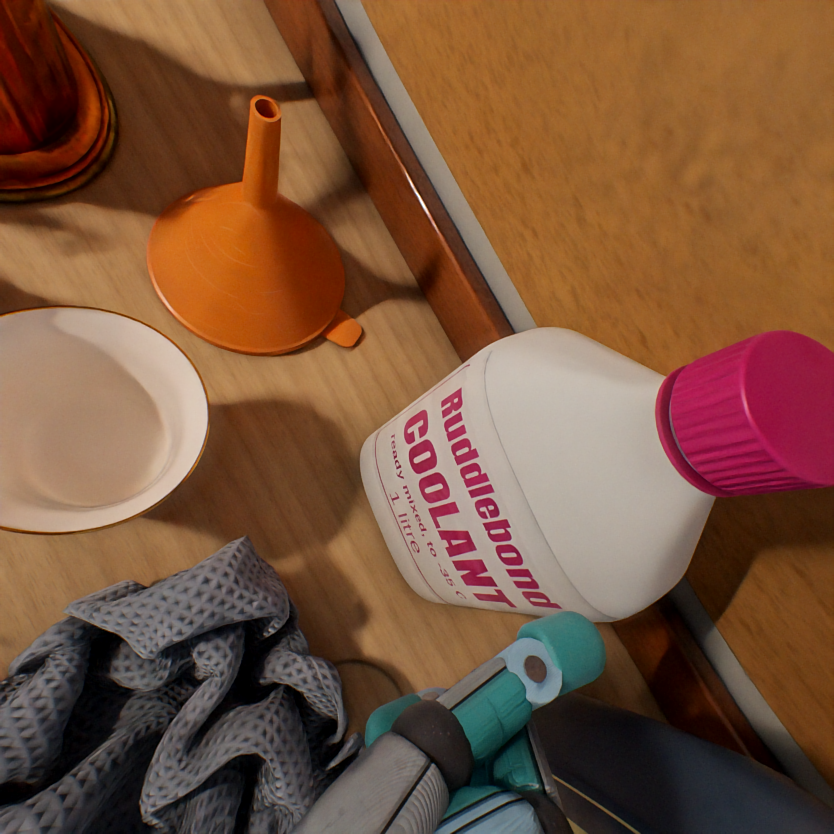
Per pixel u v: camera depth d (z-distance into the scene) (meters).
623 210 0.246
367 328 0.370
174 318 0.323
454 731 0.135
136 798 0.260
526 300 0.317
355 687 0.308
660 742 0.230
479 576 0.241
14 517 0.212
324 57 0.370
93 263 0.314
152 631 0.235
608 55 0.227
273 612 0.253
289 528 0.316
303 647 0.275
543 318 0.312
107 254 0.319
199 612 0.233
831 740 0.291
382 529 0.326
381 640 0.320
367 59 0.365
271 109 0.242
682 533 0.170
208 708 0.243
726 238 0.218
